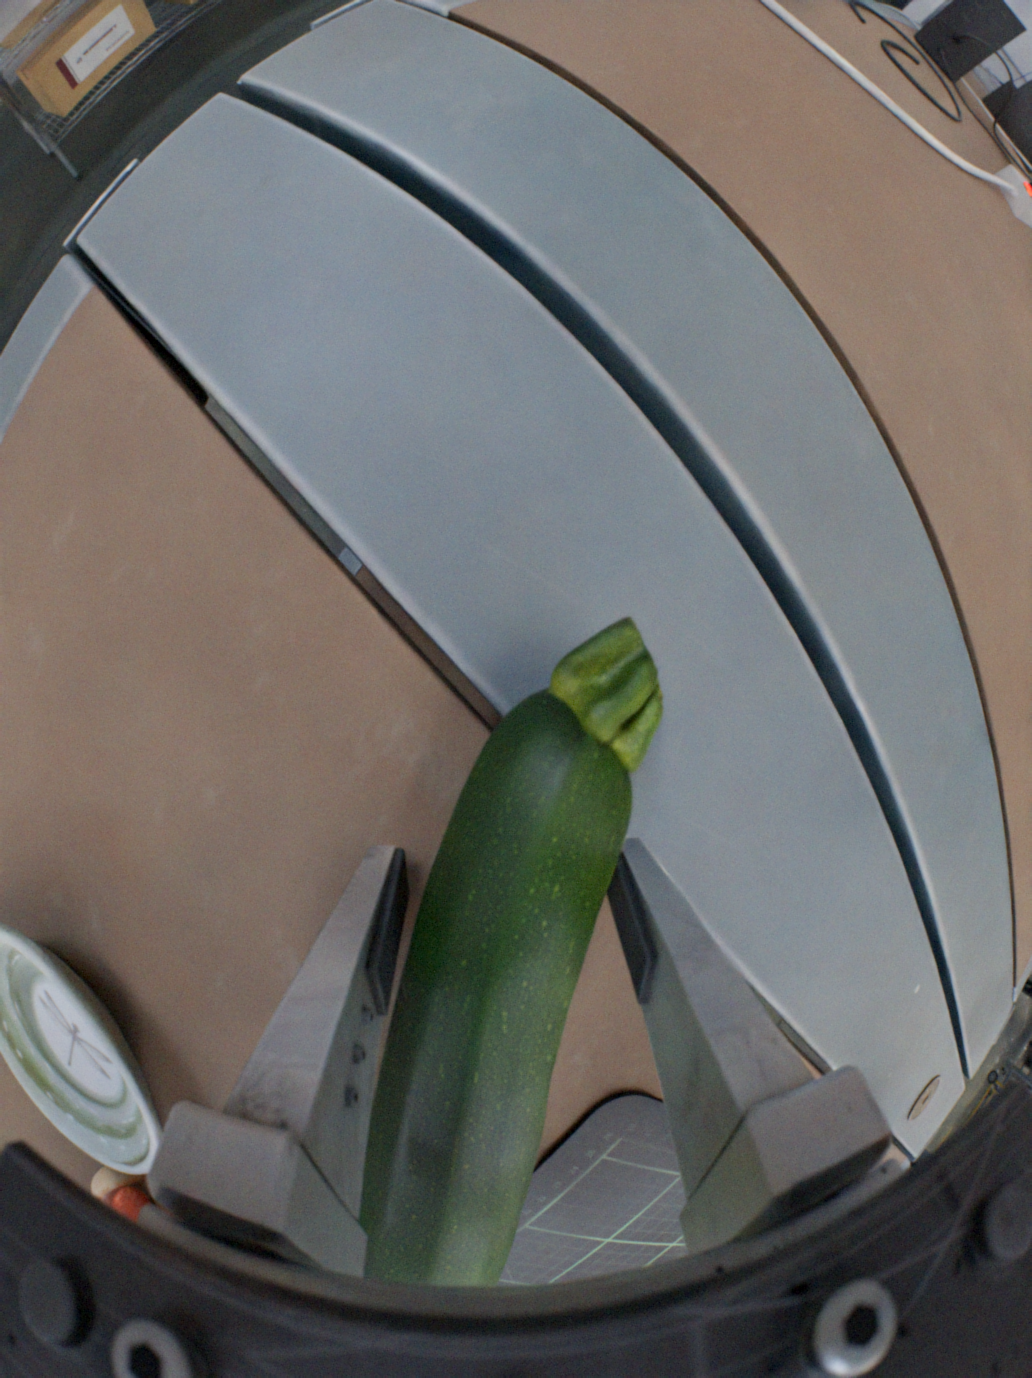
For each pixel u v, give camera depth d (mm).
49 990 88
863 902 137
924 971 156
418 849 108
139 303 77
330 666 100
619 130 89
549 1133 127
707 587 112
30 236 507
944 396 118
